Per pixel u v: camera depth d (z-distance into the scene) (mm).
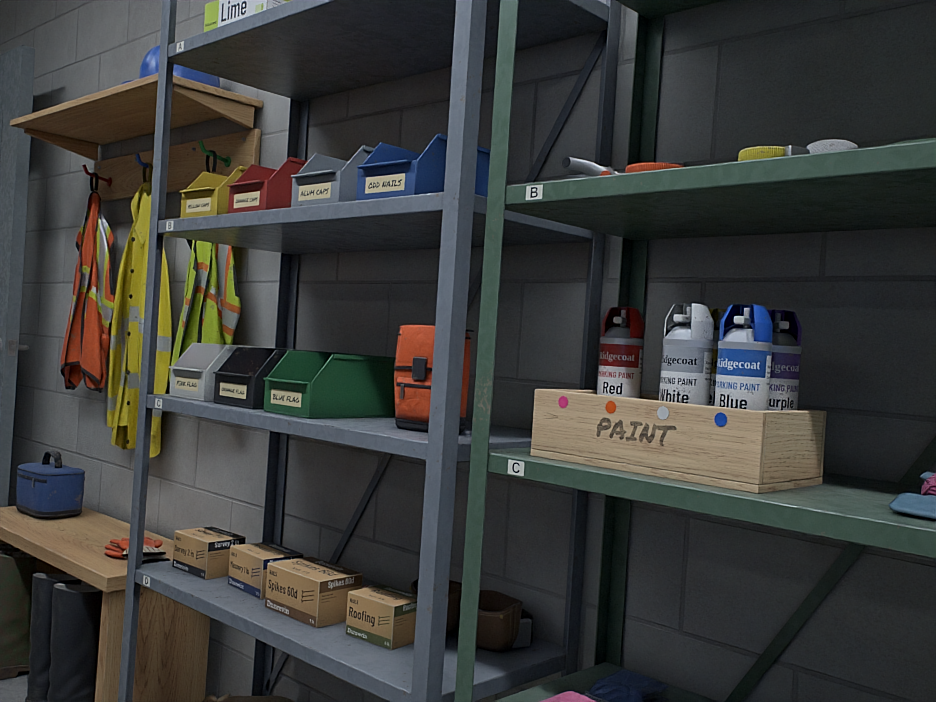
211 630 2586
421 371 1590
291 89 2268
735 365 1151
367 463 2151
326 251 2237
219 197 1986
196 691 2480
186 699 2460
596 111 1732
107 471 3070
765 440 1112
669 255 1609
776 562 1453
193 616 2461
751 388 1145
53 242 3450
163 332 2727
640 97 1648
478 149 1659
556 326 1777
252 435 2487
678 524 1575
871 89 1382
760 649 1466
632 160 1641
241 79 2210
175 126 2814
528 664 1615
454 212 1419
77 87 3354
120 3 3137
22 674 2774
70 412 3288
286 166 1875
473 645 1354
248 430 2501
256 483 2464
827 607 1395
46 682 2506
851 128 1400
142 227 2773
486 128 1928
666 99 1627
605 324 1435
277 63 2061
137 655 2351
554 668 1659
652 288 1630
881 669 1339
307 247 2170
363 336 2180
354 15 1726
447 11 1674
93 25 3278
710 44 1571
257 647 2373
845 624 1376
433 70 2033
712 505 1099
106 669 2294
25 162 3277
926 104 1328
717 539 1524
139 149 3005
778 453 1139
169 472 2787
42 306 3497
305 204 1756
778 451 1138
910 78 1344
